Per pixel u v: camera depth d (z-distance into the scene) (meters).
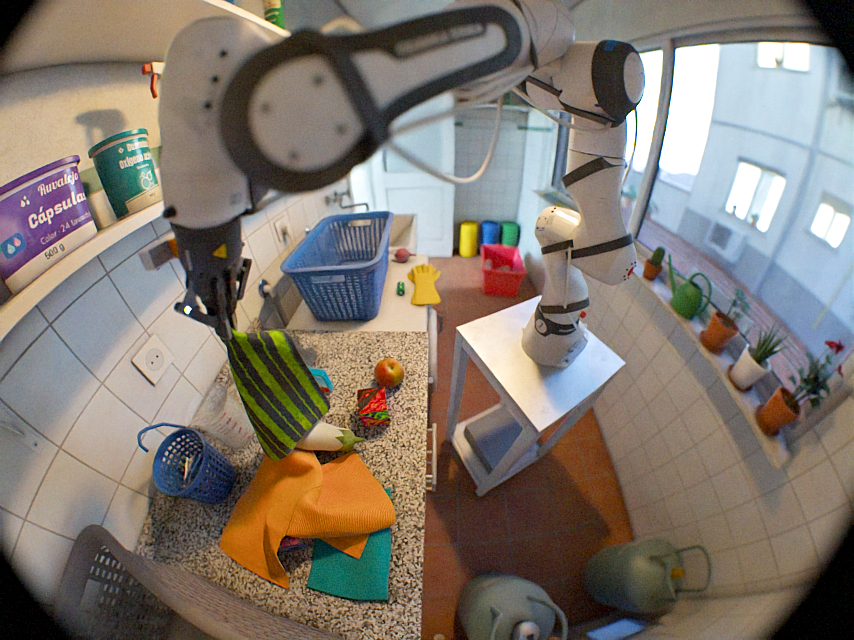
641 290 0.987
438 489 1.086
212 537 0.281
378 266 0.825
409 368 0.658
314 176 0.132
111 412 0.244
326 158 0.125
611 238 0.369
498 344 0.695
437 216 2.723
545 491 1.009
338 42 0.089
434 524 0.941
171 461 0.327
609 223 0.366
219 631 0.074
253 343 0.308
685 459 0.581
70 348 0.181
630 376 1.038
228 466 0.393
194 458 0.340
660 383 0.820
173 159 0.128
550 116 0.278
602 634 0.301
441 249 2.964
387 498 0.379
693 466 0.530
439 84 0.134
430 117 0.143
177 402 0.418
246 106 0.087
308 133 0.108
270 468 0.416
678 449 0.633
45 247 0.099
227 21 0.086
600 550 0.694
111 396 0.252
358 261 1.235
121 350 0.291
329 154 0.124
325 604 0.227
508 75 0.162
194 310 0.203
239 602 0.180
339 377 0.637
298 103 0.096
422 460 0.461
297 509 0.313
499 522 0.920
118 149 0.175
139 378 0.326
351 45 0.094
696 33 0.294
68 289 0.182
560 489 1.001
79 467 0.142
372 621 0.210
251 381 0.332
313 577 0.263
